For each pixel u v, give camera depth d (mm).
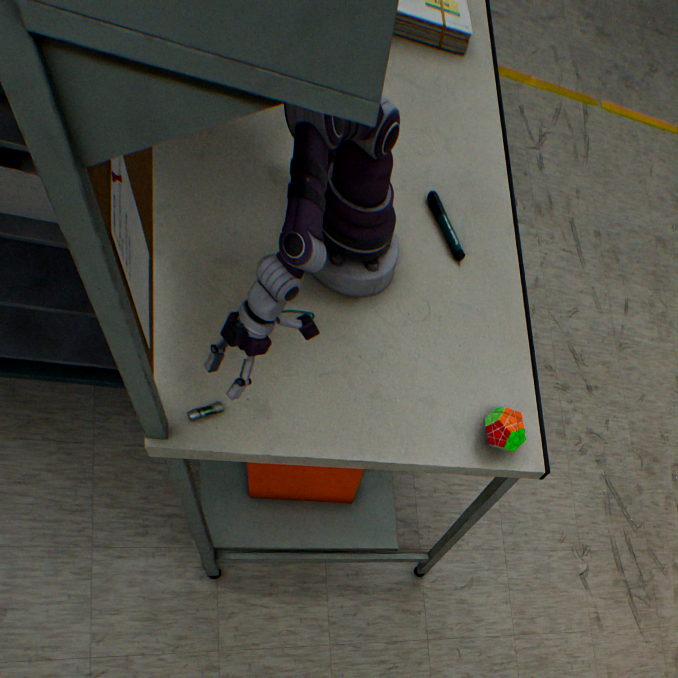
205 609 1630
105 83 412
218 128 1010
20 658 1454
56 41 384
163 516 1638
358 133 750
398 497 1907
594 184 2527
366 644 1774
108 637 1531
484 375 1109
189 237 953
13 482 1523
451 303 1114
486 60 1273
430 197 1126
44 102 408
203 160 988
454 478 1996
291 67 389
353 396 1002
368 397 1012
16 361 1448
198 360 918
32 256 1282
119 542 1585
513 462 1094
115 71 405
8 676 1438
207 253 958
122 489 1613
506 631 1953
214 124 447
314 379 983
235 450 912
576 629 2053
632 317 2452
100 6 347
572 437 2213
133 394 756
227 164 1002
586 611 2083
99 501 1587
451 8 1204
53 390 1600
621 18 2820
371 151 821
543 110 2503
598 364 2332
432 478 1965
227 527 1507
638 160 2661
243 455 920
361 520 1641
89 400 1628
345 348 1015
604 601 2119
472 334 1117
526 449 1110
